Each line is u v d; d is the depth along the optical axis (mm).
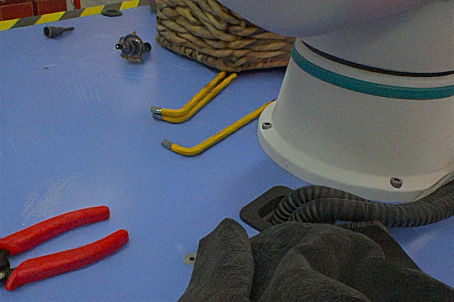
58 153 495
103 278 350
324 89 461
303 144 492
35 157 485
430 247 409
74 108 588
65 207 418
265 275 351
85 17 939
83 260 354
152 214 419
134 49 726
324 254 323
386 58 418
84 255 354
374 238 389
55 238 383
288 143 509
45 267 341
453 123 474
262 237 389
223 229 361
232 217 424
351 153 464
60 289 338
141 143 526
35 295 332
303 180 486
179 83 683
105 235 391
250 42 689
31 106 584
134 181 461
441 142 471
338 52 440
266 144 525
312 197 411
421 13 394
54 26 814
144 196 441
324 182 472
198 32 715
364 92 439
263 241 382
